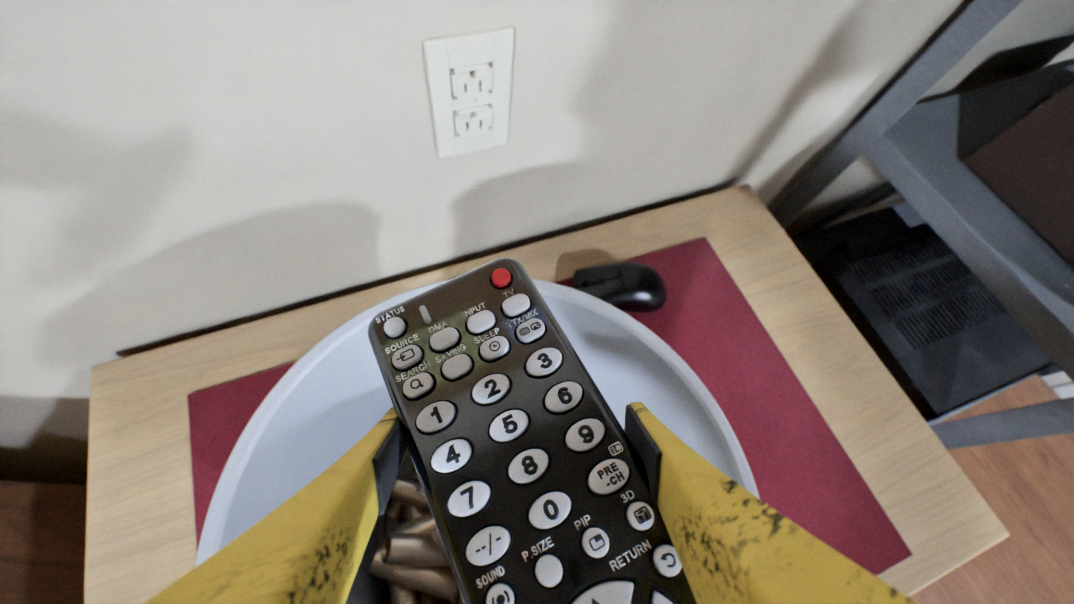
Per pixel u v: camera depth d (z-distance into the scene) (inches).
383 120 14.13
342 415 11.68
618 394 12.84
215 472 16.98
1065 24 25.11
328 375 10.19
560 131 17.57
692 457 3.46
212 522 8.05
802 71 19.95
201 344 19.27
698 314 21.82
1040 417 20.86
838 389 20.80
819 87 21.57
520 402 4.23
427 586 13.54
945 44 20.14
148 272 16.10
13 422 21.32
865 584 2.20
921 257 33.33
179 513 16.40
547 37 13.68
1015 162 20.87
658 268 22.84
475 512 3.78
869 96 24.10
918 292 31.83
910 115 24.73
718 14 15.35
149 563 15.65
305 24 10.90
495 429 4.06
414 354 4.46
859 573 2.27
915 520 18.45
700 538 2.85
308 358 9.54
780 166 27.64
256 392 18.42
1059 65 29.80
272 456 9.39
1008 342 30.57
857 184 35.73
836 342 21.92
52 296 15.44
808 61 19.47
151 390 18.25
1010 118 25.36
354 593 12.86
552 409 4.12
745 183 27.93
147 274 16.17
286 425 9.57
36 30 9.16
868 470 19.22
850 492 18.60
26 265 13.97
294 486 10.43
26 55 9.46
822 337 21.98
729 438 9.52
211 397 18.19
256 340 19.55
